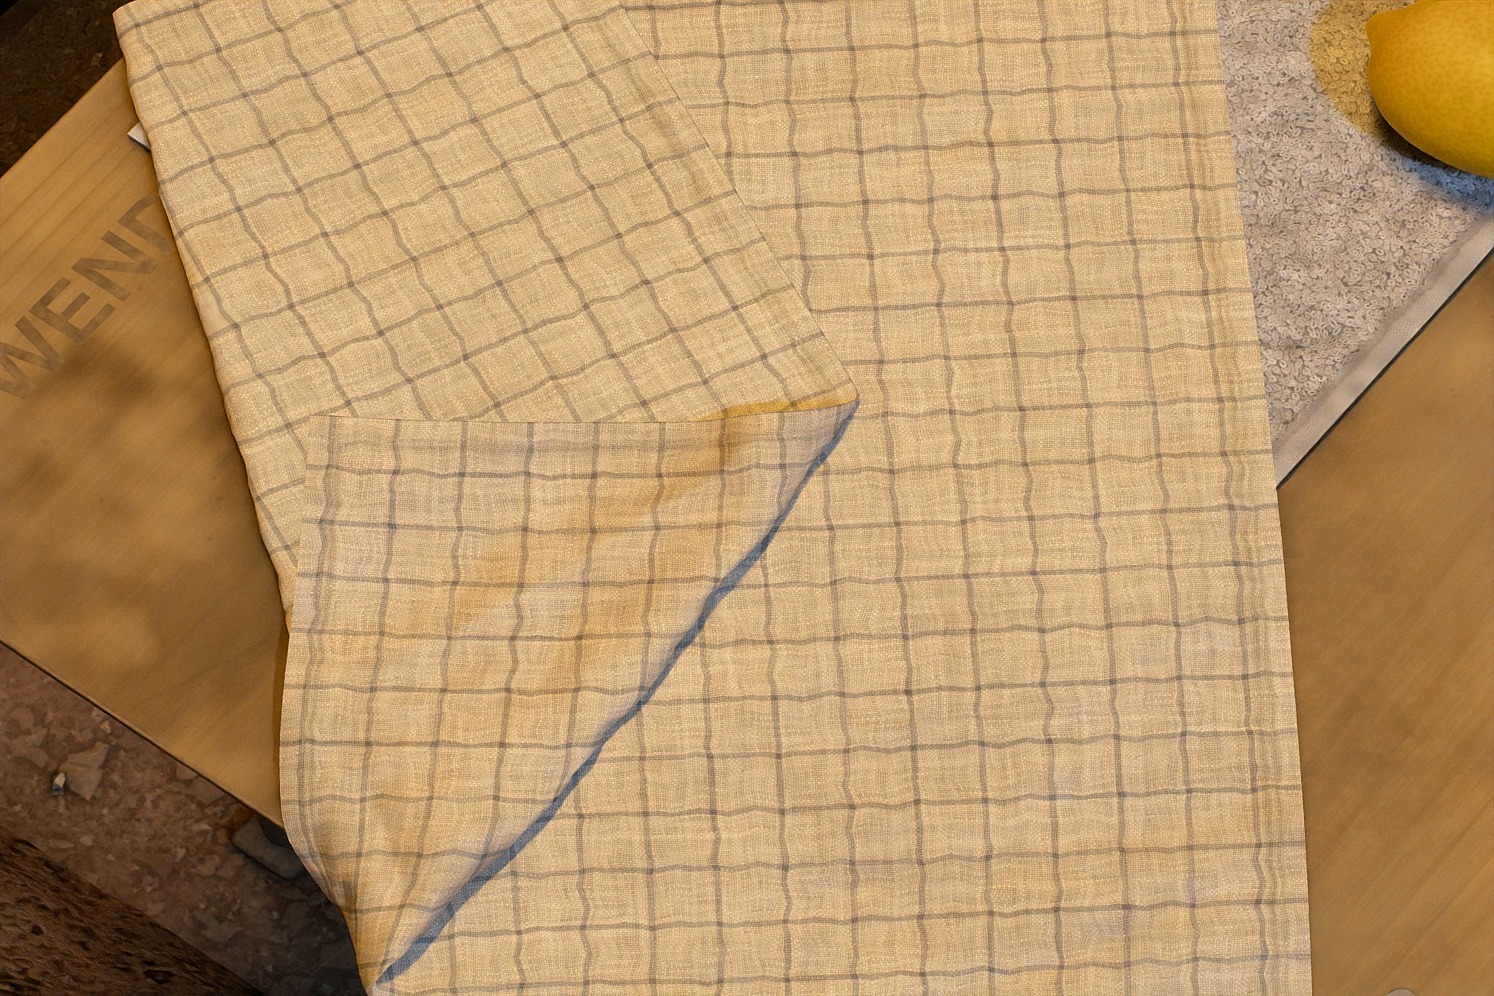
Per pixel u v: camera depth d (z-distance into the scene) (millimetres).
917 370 1129
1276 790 1102
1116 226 1139
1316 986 1089
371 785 1098
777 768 1106
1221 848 1098
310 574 1115
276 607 1122
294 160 1146
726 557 1107
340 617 1112
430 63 1154
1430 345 1134
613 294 1136
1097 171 1143
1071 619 1110
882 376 1129
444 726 1102
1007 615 1111
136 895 1908
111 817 1918
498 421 1130
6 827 1917
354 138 1149
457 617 1115
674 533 1112
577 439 1125
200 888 1908
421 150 1147
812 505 1120
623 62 1153
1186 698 1107
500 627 1113
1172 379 1127
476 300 1136
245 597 1123
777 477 1110
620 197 1143
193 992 1851
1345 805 1101
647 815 1104
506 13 1157
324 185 1145
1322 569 1118
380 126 1149
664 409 1127
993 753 1105
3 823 1918
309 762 1103
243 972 1897
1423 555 1119
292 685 1107
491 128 1149
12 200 1153
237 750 1112
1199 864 1097
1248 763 1104
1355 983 1089
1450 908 1094
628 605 1108
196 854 1912
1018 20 1155
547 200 1143
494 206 1143
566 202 1143
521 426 1128
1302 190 1141
